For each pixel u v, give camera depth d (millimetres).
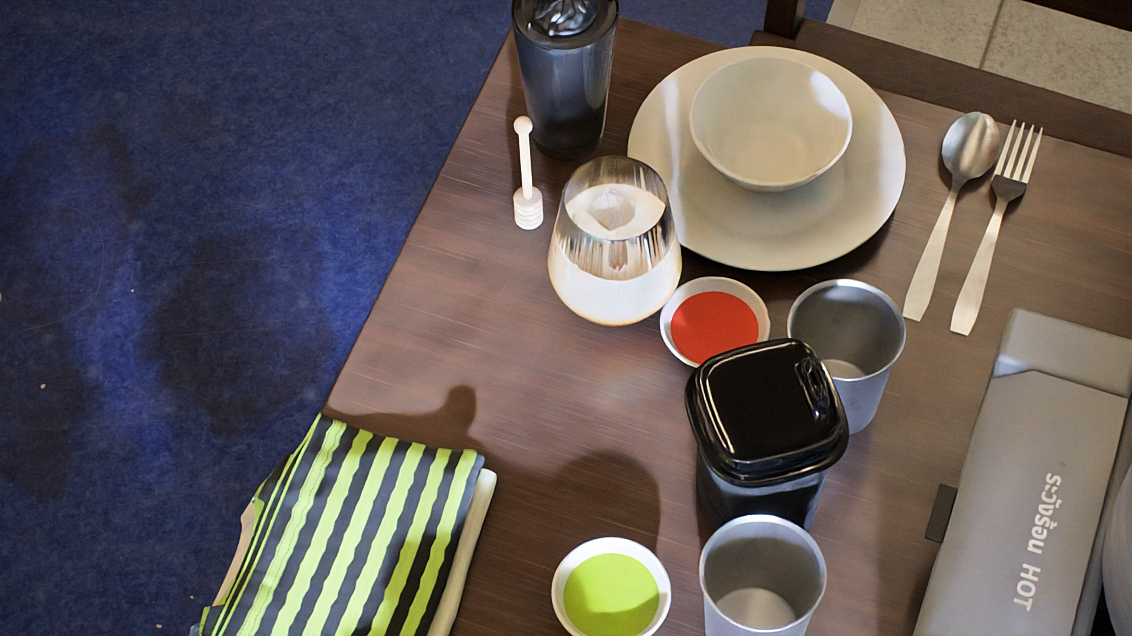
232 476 2173
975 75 1878
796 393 1196
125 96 2462
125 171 2399
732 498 1216
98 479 2174
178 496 2161
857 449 1321
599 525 1294
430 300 1390
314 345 2262
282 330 2274
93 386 2238
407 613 1247
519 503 1303
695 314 1361
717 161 1410
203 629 1248
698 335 1352
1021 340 1253
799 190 1429
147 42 2508
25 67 2489
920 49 2484
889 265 1399
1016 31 2497
